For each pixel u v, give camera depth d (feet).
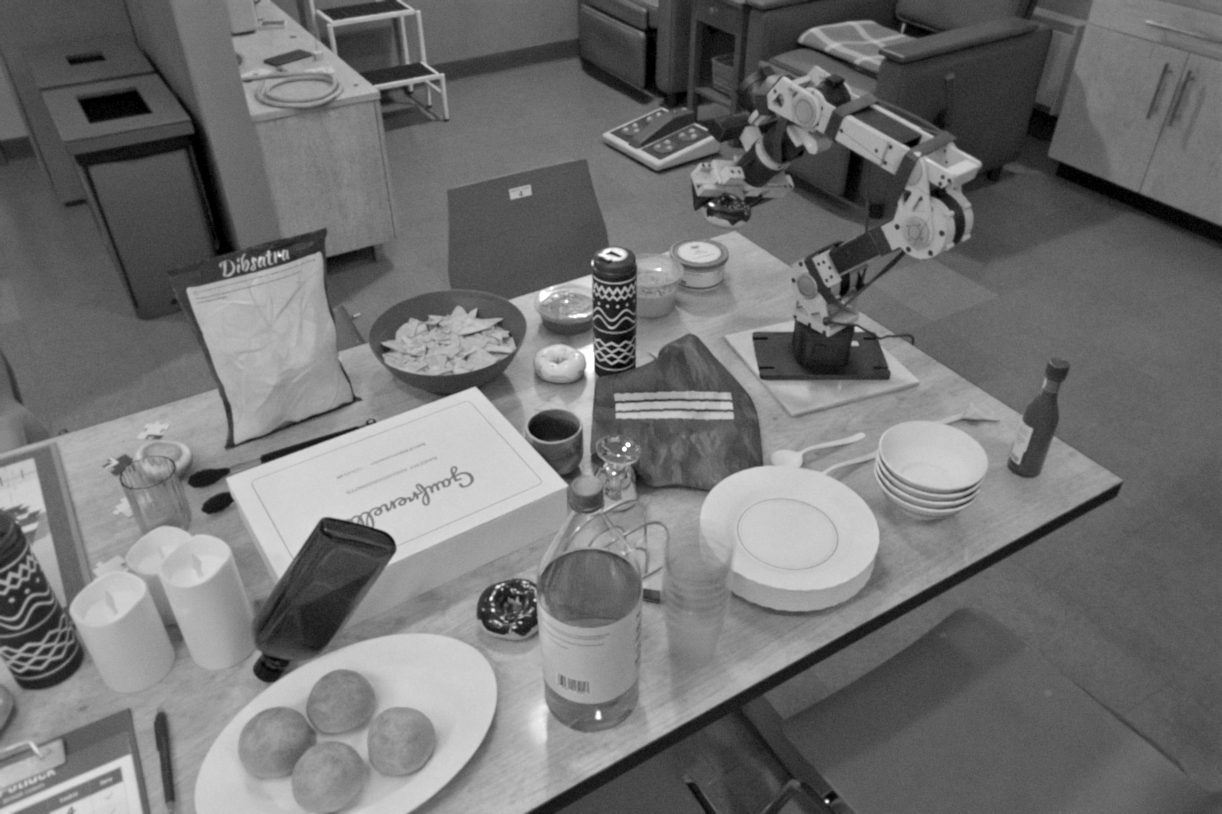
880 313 10.278
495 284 7.008
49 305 10.377
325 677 3.473
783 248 11.425
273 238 10.145
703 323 5.628
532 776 3.336
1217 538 7.648
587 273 7.337
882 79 10.989
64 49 10.803
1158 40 11.056
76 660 3.676
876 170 11.508
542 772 3.347
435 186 12.772
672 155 13.120
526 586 3.877
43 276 10.861
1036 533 4.314
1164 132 11.317
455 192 6.610
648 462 4.620
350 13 13.986
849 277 4.954
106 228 9.471
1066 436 8.643
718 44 14.719
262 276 4.373
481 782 3.318
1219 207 11.062
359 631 3.833
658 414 4.910
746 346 5.384
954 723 4.605
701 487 4.449
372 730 3.319
